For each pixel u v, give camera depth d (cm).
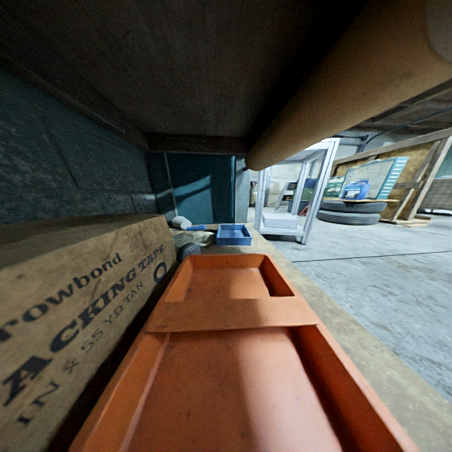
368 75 11.1
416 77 10.1
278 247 88.0
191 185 79.3
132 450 9.4
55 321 8.8
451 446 9.7
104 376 12.1
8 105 21.3
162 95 34.3
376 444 8.5
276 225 94.9
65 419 9.1
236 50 23.6
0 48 17.5
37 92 25.0
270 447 9.5
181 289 23.5
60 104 28.8
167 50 23.6
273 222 94.3
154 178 66.1
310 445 9.6
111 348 13.0
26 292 7.6
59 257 9.1
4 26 18.0
